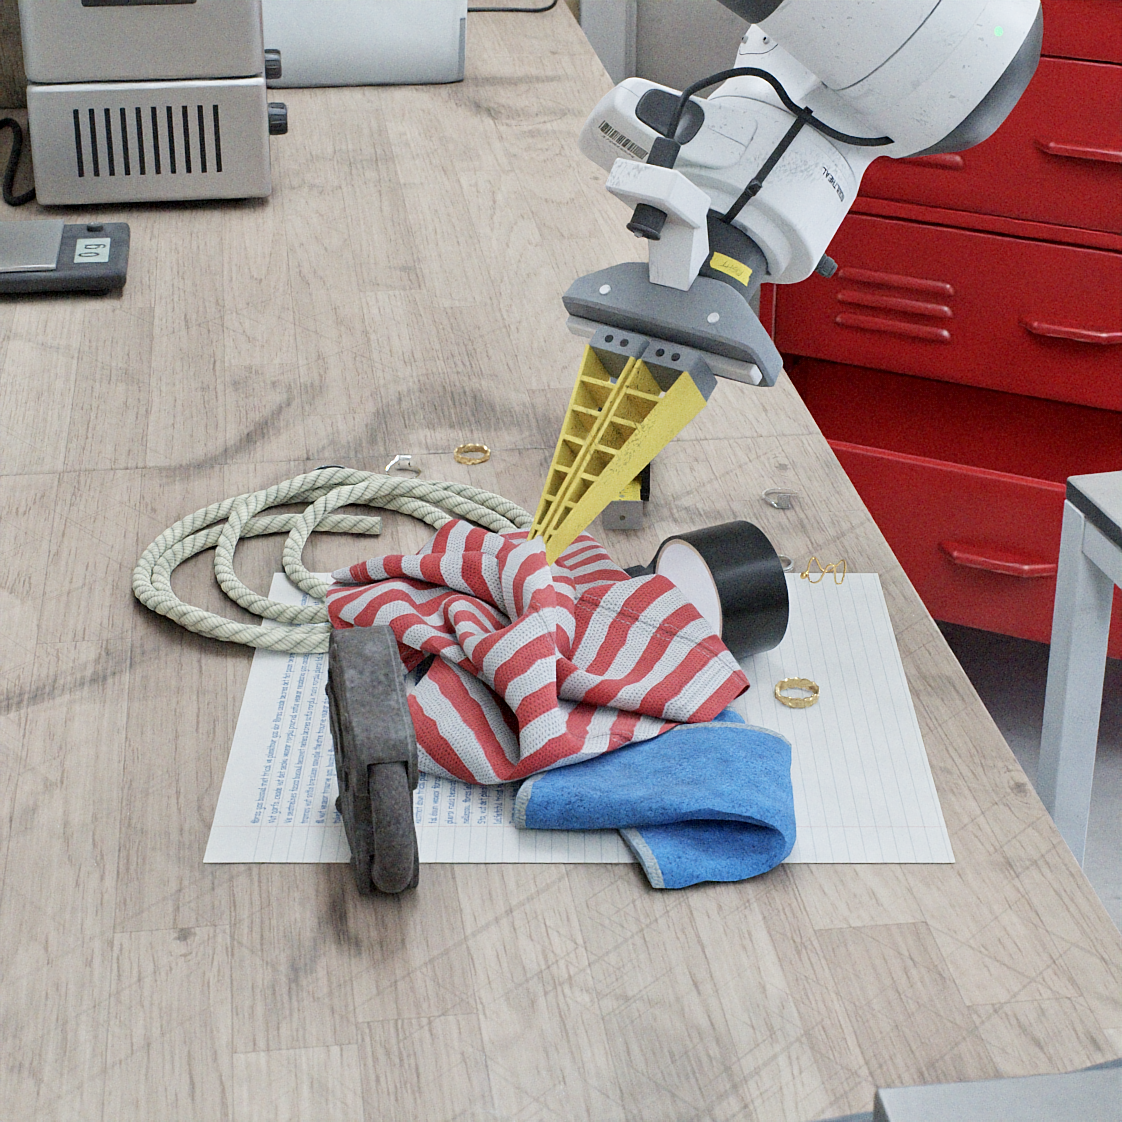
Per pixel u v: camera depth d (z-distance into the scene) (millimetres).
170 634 1166
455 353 1511
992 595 2739
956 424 3039
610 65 3170
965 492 2704
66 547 1254
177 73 1727
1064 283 2816
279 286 1624
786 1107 843
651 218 1110
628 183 1106
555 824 990
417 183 1839
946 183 2835
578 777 1009
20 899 959
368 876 950
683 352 1131
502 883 970
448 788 1035
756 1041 877
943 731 1082
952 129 1106
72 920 946
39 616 1182
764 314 3013
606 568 1162
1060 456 2990
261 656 1144
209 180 1763
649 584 1116
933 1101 676
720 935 938
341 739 966
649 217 1110
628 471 1129
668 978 912
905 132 1117
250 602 1180
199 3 1707
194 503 1304
